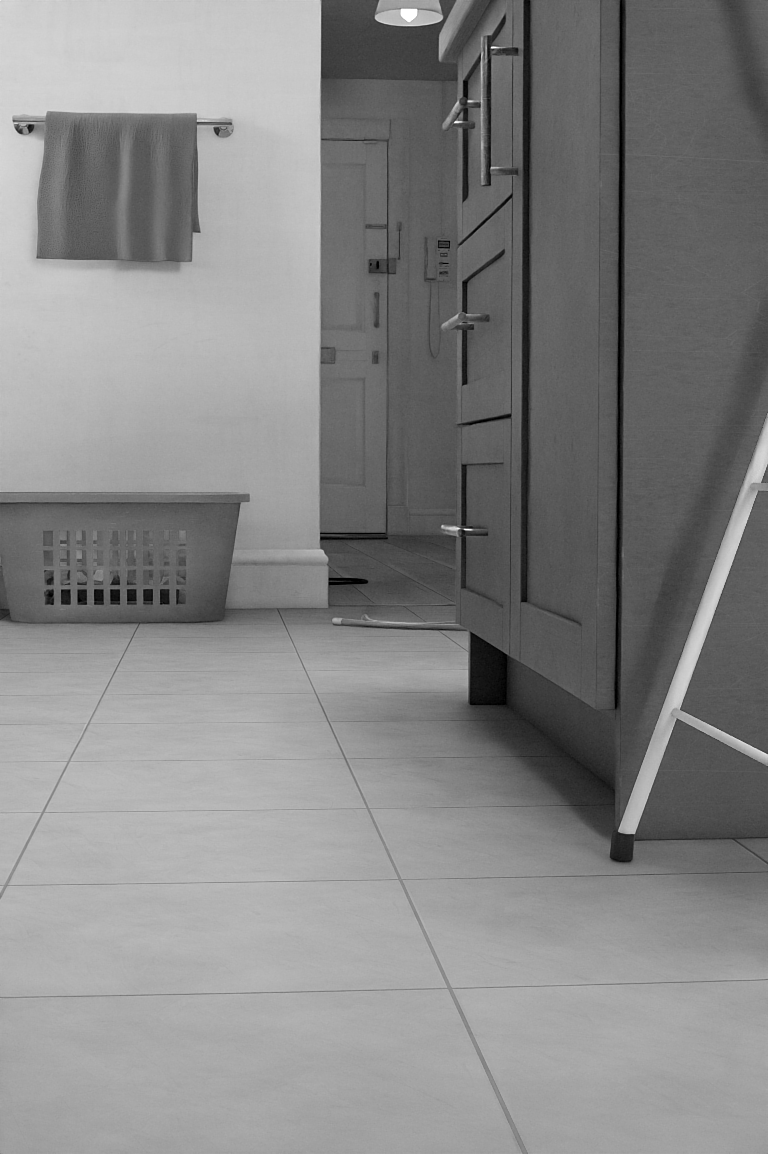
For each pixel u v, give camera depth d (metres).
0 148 4.126
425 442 9.271
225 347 4.196
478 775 1.890
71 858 1.474
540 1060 0.967
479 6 2.166
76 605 3.782
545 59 1.819
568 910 1.303
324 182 9.164
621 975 1.133
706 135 1.527
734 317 1.537
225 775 1.885
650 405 1.534
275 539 4.228
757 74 1.529
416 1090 0.919
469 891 1.363
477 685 2.467
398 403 9.231
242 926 1.254
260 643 3.356
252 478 4.216
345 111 9.150
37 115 4.130
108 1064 0.957
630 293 1.528
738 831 1.559
